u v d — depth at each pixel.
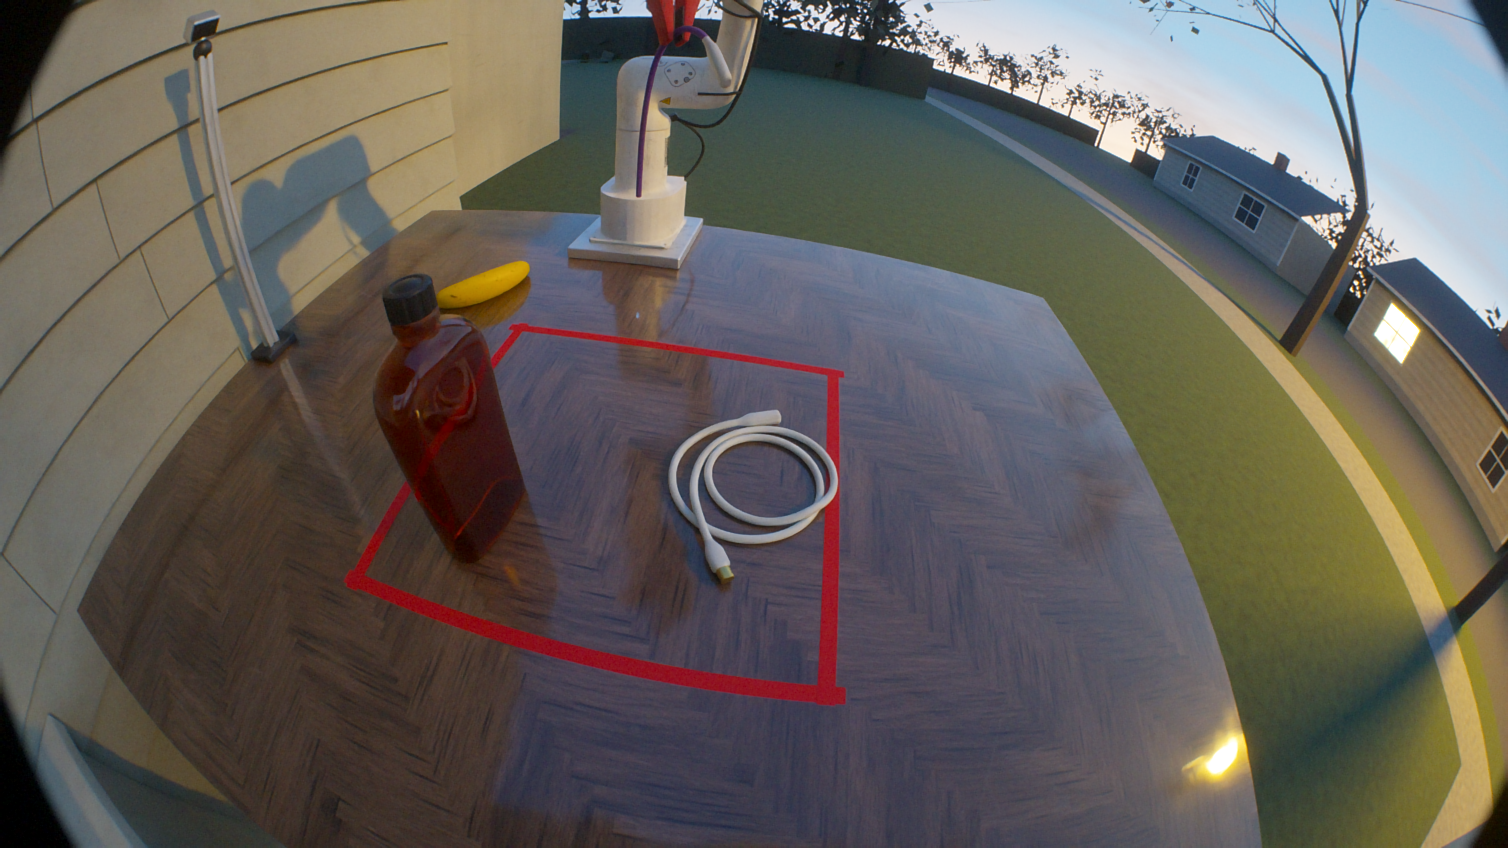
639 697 0.291
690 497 0.408
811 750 0.280
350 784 0.187
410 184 0.791
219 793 0.273
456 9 2.095
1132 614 0.378
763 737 0.284
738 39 0.511
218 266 0.367
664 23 0.256
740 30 0.498
